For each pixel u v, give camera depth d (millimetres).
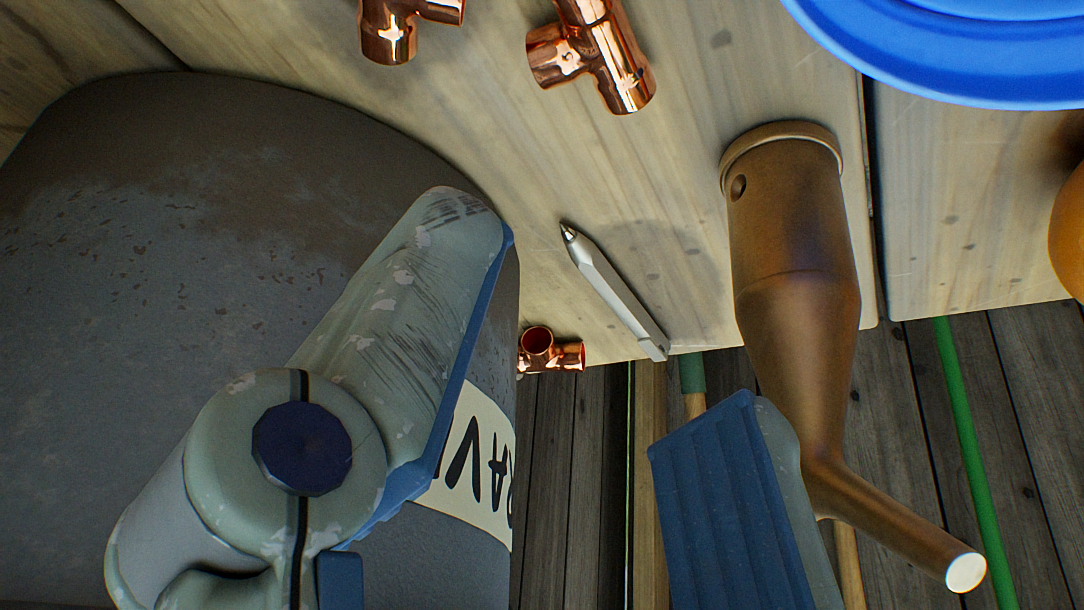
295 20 206
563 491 1095
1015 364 1182
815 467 180
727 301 331
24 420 156
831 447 184
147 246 184
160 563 52
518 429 986
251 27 210
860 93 1181
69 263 180
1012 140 229
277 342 182
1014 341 1200
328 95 232
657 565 1162
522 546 943
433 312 69
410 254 74
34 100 245
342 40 212
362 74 223
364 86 228
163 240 186
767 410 107
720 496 103
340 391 56
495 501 228
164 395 164
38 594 138
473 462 217
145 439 158
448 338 68
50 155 209
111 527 147
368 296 70
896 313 330
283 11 204
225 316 179
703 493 107
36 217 192
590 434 1238
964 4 175
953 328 1254
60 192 196
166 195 194
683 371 1062
